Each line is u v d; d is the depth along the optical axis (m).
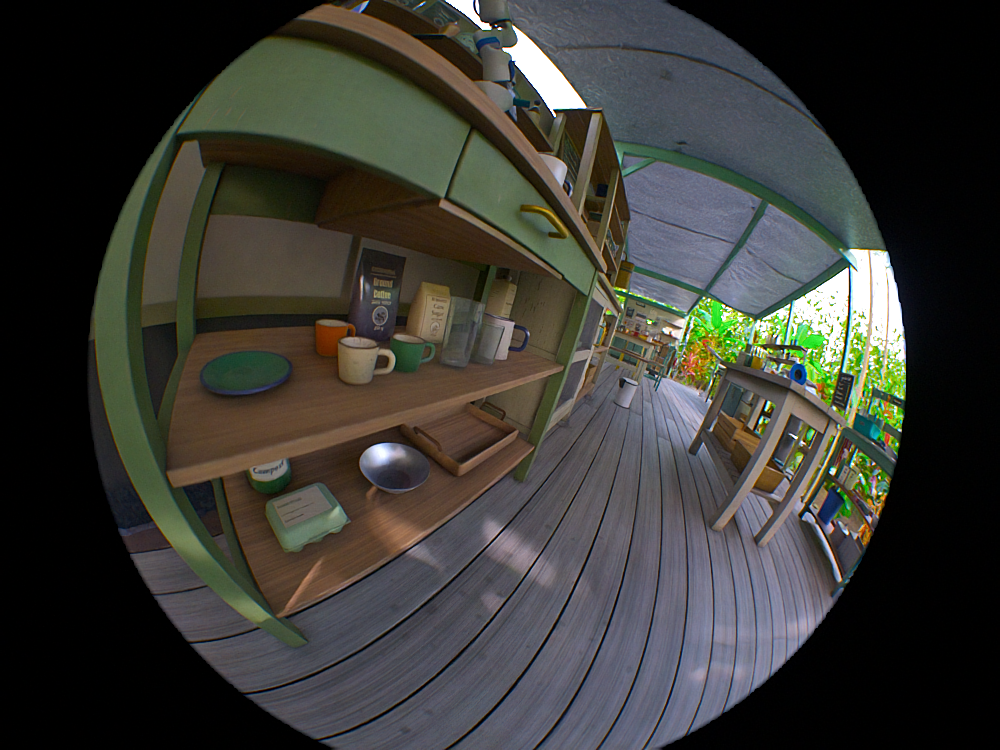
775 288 2.327
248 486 0.343
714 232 2.367
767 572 0.408
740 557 0.568
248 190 0.226
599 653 0.317
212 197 0.157
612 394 2.780
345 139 0.108
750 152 0.719
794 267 1.581
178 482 0.069
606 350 2.209
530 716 0.147
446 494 0.585
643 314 6.609
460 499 0.582
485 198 0.252
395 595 0.415
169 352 0.208
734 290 3.343
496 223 0.287
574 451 1.335
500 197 0.271
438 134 0.165
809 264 1.237
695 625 0.325
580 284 0.664
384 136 0.130
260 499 0.337
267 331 0.395
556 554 0.659
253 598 0.118
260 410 0.191
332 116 0.087
